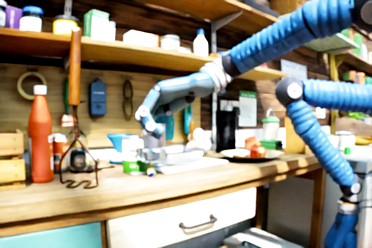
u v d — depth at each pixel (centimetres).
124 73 108.1
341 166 81.4
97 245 55.9
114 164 90.3
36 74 84.8
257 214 152.5
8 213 43.8
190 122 112.1
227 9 119.6
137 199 60.1
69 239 52.2
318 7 49.8
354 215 80.8
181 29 126.4
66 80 93.8
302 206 135.6
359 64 248.0
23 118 85.3
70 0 93.5
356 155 127.0
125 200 58.3
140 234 62.4
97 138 101.9
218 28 134.5
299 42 57.2
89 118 99.9
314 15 50.3
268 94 167.4
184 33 127.5
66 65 88.2
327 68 220.9
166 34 121.5
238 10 120.3
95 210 56.0
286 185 144.9
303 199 135.3
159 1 111.1
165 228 66.7
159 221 65.6
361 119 232.8
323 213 125.1
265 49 63.0
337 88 81.0
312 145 83.9
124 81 108.2
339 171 81.8
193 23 130.7
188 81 70.8
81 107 97.9
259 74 134.5
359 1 42.9
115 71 105.7
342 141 139.8
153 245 64.6
